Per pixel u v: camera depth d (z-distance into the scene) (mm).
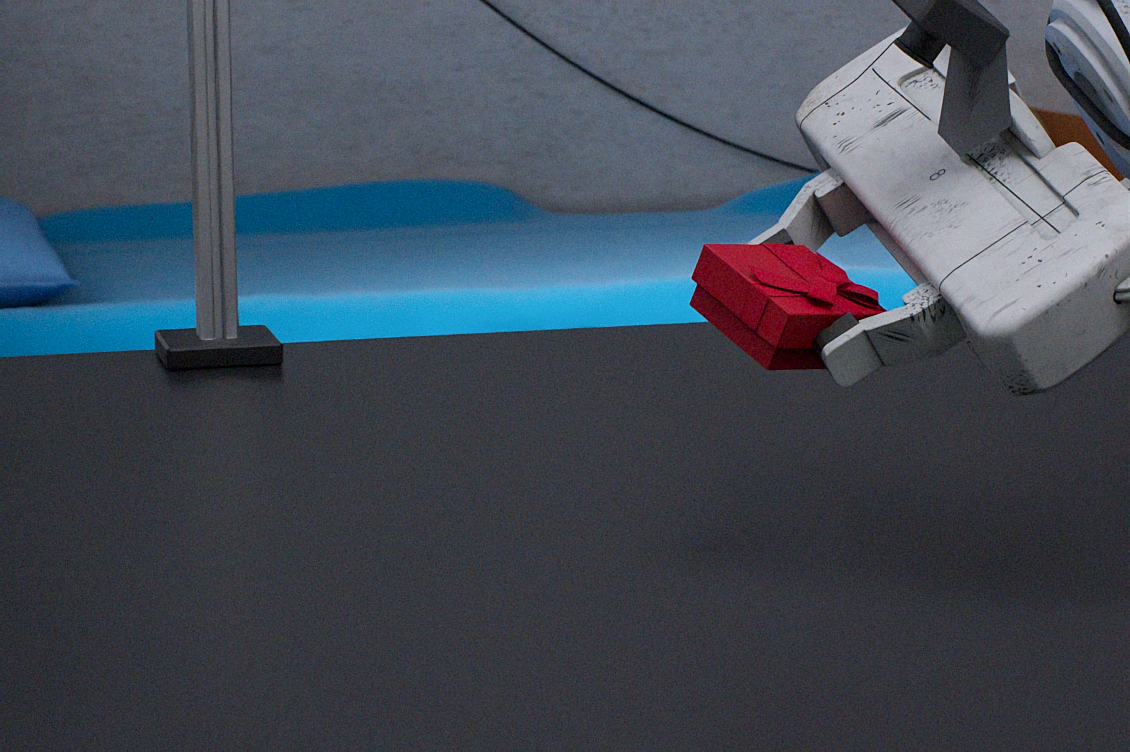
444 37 4790
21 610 1116
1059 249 1075
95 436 1425
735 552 1193
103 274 4283
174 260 4408
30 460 1373
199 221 1598
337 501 1287
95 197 4724
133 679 1026
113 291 4132
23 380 1566
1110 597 1118
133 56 4697
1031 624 1083
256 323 3886
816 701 994
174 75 4715
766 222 4739
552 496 1292
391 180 4735
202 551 1203
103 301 4048
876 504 1271
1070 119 4622
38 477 1338
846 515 1252
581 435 1416
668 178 4904
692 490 1301
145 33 4695
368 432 1428
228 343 1597
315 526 1243
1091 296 1065
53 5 4659
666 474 1332
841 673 1025
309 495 1299
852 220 1190
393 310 3932
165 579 1159
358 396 1515
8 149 4684
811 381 1542
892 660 1040
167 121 4726
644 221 4755
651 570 1166
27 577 1164
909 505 1269
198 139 1590
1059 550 1189
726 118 4905
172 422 1455
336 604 1121
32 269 3915
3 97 4668
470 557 1189
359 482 1323
